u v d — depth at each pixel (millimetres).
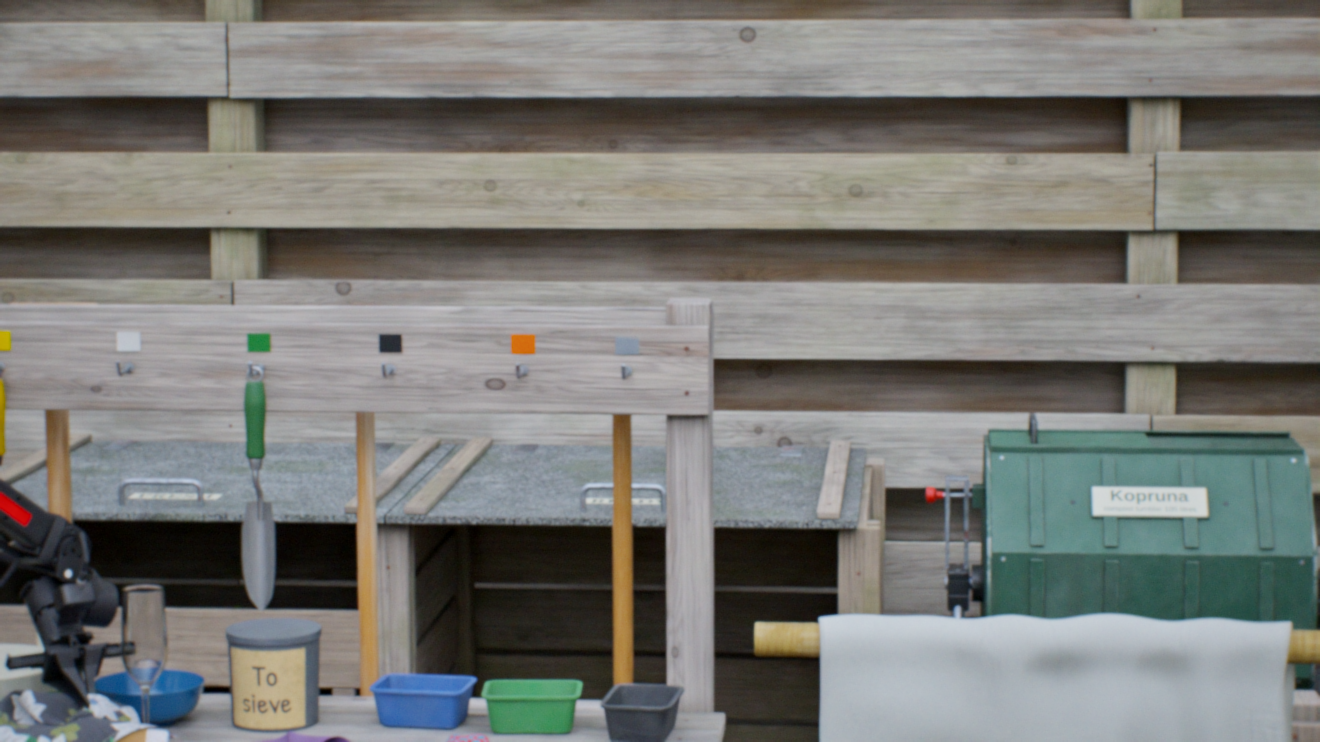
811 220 5920
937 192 5892
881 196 5902
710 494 4017
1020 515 5302
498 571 5898
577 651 6189
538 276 6102
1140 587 5243
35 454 5684
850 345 5944
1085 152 5974
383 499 5249
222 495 5298
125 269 6176
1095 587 5250
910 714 2433
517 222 5973
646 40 5906
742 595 5861
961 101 5983
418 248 6117
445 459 5697
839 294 5933
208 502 5225
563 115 6057
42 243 6185
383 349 4008
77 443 5852
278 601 5945
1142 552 5237
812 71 5885
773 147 6028
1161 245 5887
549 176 5956
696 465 4011
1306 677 5236
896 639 2437
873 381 6067
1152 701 2426
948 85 5865
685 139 6041
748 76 5897
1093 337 5899
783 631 2451
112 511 5138
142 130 6138
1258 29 5799
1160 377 5918
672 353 3976
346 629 5177
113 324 4039
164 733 3765
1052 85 5847
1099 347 5900
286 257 6143
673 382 3980
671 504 4021
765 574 5852
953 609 5498
